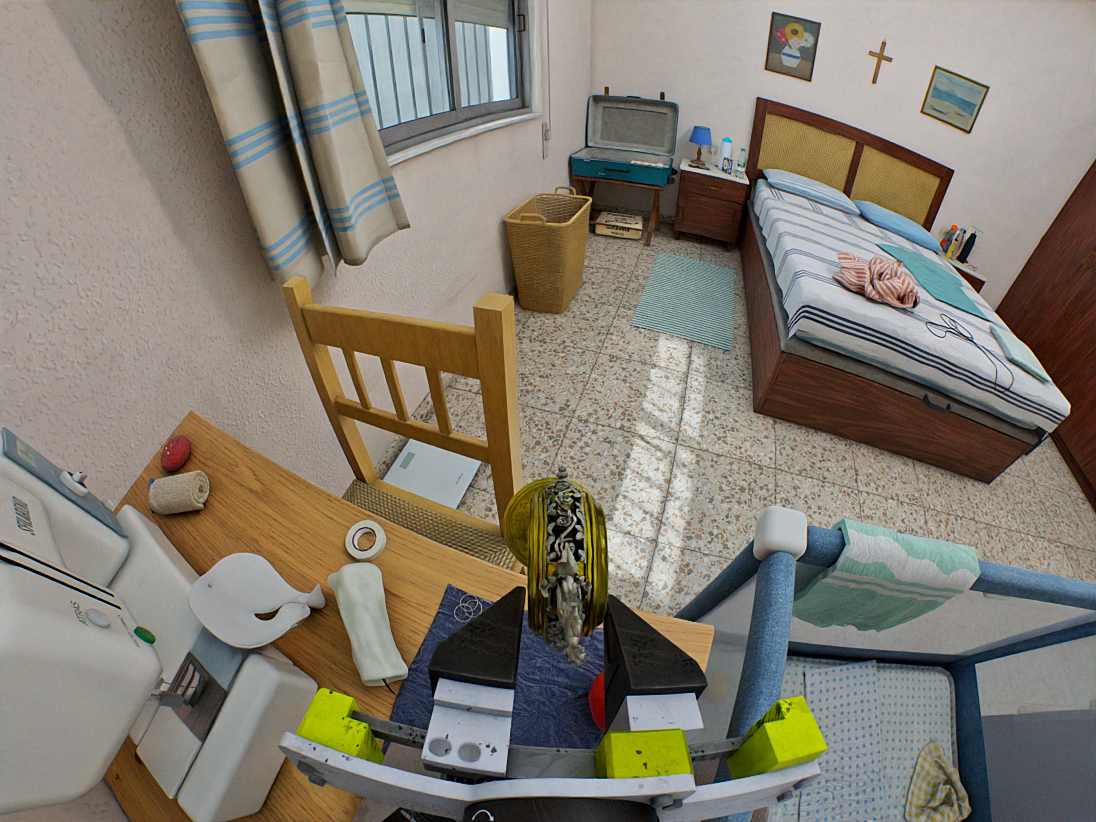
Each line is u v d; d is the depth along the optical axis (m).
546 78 1.554
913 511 1.118
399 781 0.065
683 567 1.090
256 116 0.371
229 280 0.579
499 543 0.683
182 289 0.478
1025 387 0.786
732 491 1.257
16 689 0.055
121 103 0.241
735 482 1.280
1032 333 1.470
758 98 1.806
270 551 0.373
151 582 0.245
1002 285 1.721
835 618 0.440
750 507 1.211
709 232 2.437
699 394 1.563
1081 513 0.911
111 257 0.323
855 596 0.399
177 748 0.151
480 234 1.532
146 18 0.209
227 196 0.499
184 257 0.460
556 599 0.114
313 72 0.382
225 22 0.242
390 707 0.275
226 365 0.630
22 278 0.207
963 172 1.414
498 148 1.417
